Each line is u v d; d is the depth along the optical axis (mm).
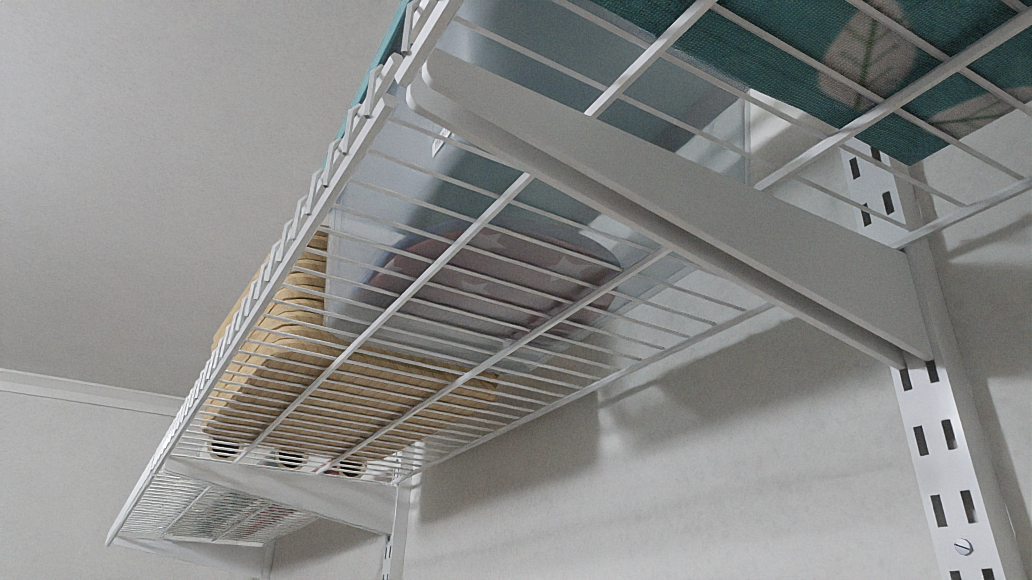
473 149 316
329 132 895
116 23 751
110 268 1230
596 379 569
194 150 935
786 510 416
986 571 320
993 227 355
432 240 398
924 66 270
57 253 1188
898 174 325
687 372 518
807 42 261
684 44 264
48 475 1675
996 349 339
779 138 498
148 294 1316
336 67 796
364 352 531
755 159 317
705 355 506
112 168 975
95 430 1756
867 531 371
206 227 1103
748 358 471
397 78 242
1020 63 268
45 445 1694
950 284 366
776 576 411
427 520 847
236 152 936
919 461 340
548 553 613
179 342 1517
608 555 544
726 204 308
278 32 754
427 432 725
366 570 979
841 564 379
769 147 504
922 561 344
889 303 345
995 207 357
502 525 692
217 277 1250
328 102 847
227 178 988
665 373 539
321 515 865
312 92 832
